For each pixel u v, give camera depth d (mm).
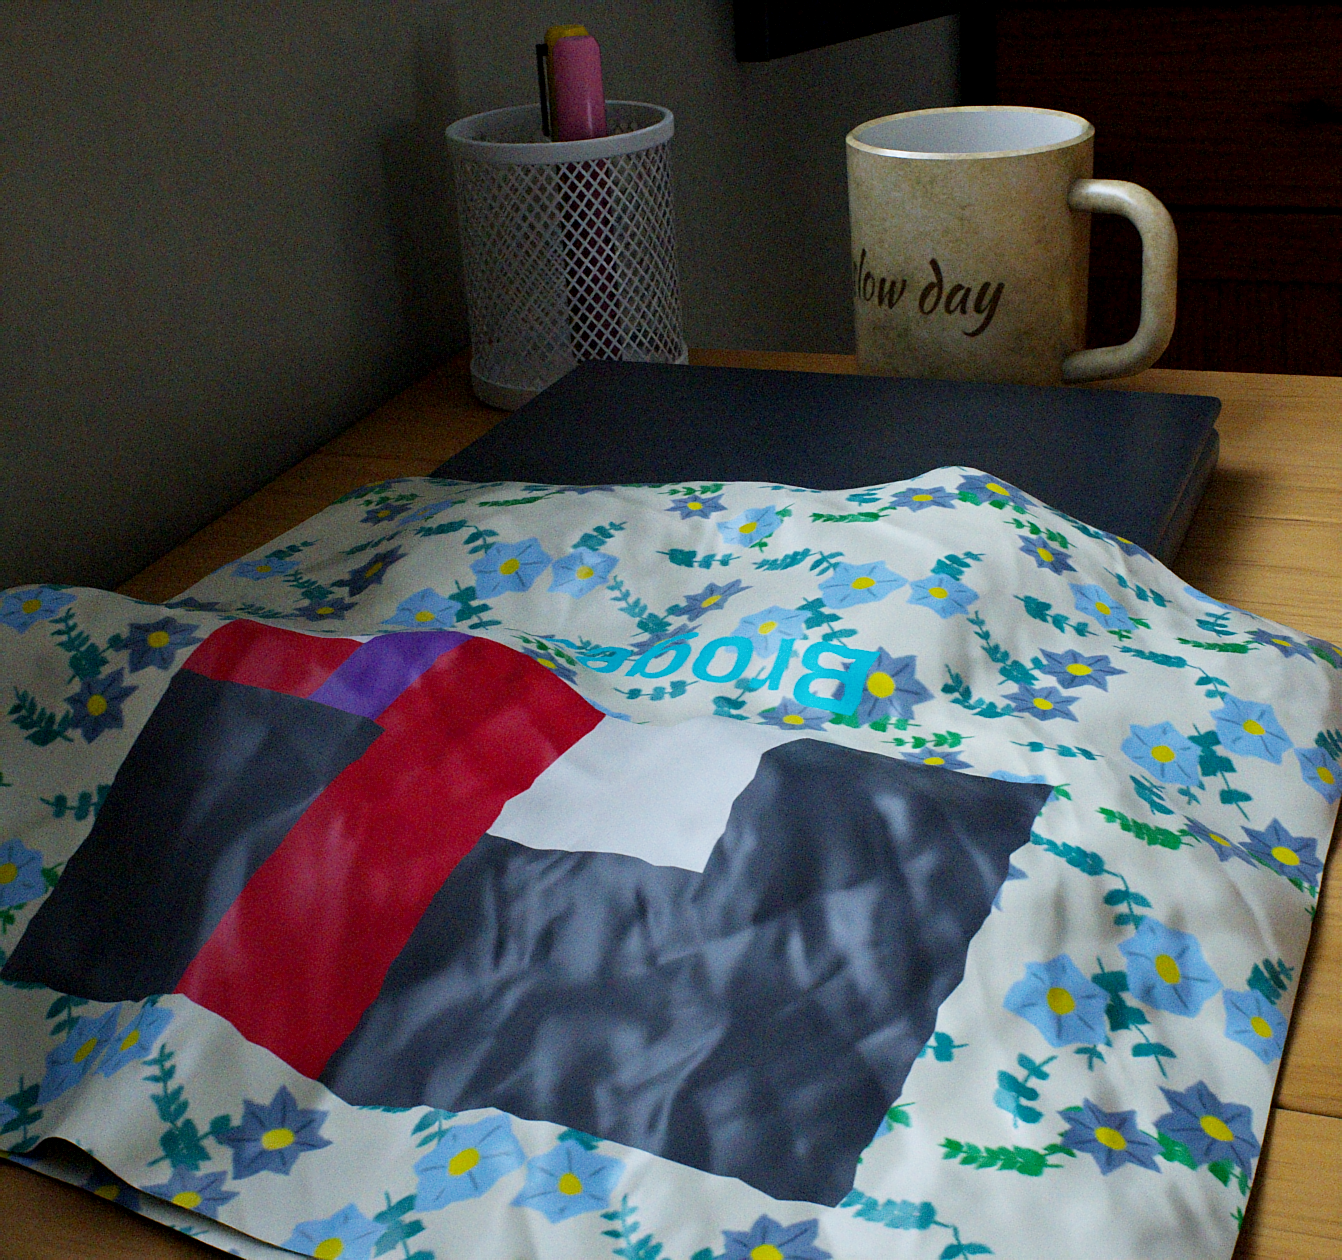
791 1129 336
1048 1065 352
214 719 428
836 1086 343
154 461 633
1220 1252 320
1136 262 1622
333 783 407
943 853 383
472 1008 378
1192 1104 352
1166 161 1583
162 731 431
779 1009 360
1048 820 398
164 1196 345
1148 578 513
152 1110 354
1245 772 443
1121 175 1599
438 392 772
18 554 575
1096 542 516
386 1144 352
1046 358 677
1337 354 1604
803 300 1276
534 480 603
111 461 612
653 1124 339
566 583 509
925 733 435
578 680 461
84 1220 353
